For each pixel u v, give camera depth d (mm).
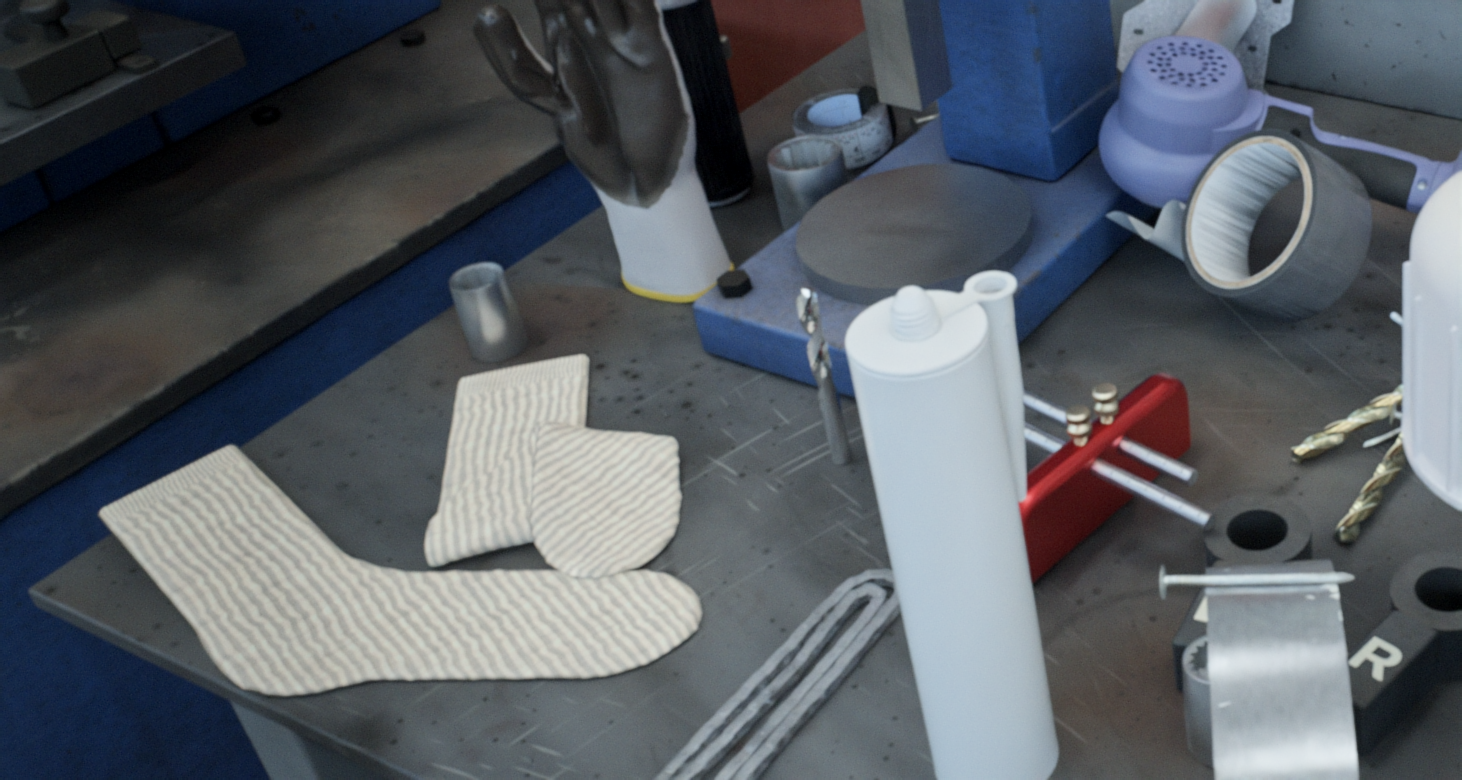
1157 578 815
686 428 927
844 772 730
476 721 765
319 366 1178
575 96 962
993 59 1011
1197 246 966
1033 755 708
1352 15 1147
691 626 800
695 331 1000
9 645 1036
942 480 619
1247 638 581
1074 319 989
